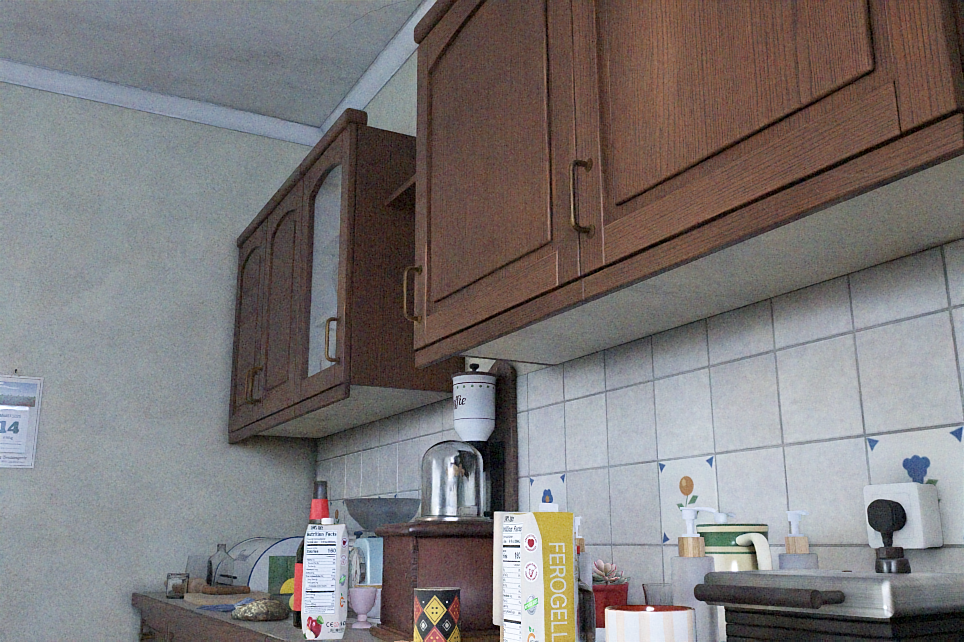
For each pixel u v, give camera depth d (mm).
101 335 3086
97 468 2991
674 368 1619
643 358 1700
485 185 1627
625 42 1285
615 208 1277
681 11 1179
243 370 3109
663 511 1603
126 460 3040
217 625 1885
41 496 2894
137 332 3145
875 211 1059
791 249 1196
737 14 1083
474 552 1421
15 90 3119
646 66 1234
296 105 3417
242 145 3483
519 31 1575
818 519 1303
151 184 3279
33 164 3096
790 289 1389
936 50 834
